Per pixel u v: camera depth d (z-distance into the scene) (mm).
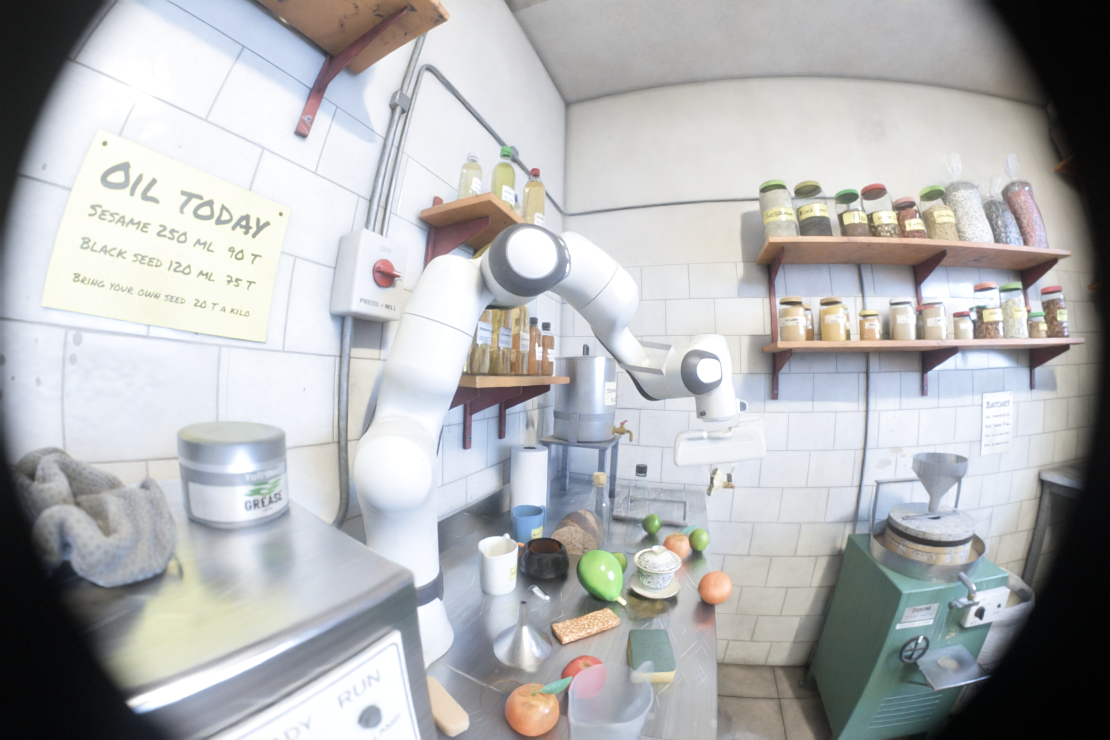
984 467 675
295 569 130
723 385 636
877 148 982
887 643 451
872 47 810
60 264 137
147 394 239
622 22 1068
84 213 155
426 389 434
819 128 1101
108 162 168
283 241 418
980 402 724
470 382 576
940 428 805
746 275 1212
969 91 713
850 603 698
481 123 906
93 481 88
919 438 844
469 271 465
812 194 1032
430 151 716
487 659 386
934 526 541
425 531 405
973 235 663
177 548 105
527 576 642
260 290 384
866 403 965
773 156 1189
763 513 1078
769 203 1018
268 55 327
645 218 1401
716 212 1280
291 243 431
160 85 200
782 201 988
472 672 354
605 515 996
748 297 1203
